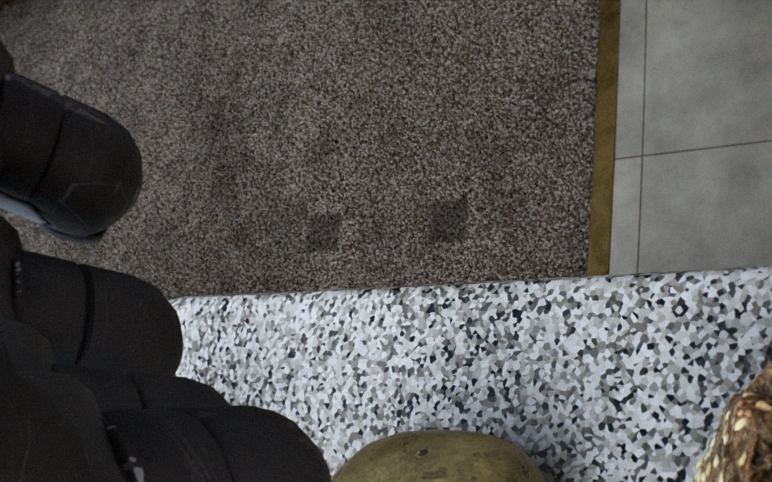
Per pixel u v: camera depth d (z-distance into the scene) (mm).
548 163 1494
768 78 1303
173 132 2065
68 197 189
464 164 1587
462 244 1556
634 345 339
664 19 1422
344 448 405
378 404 400
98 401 144
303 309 437
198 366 469
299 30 1908
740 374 314
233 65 1998
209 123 2004
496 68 1598
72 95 2348
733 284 322
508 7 1605
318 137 1801
